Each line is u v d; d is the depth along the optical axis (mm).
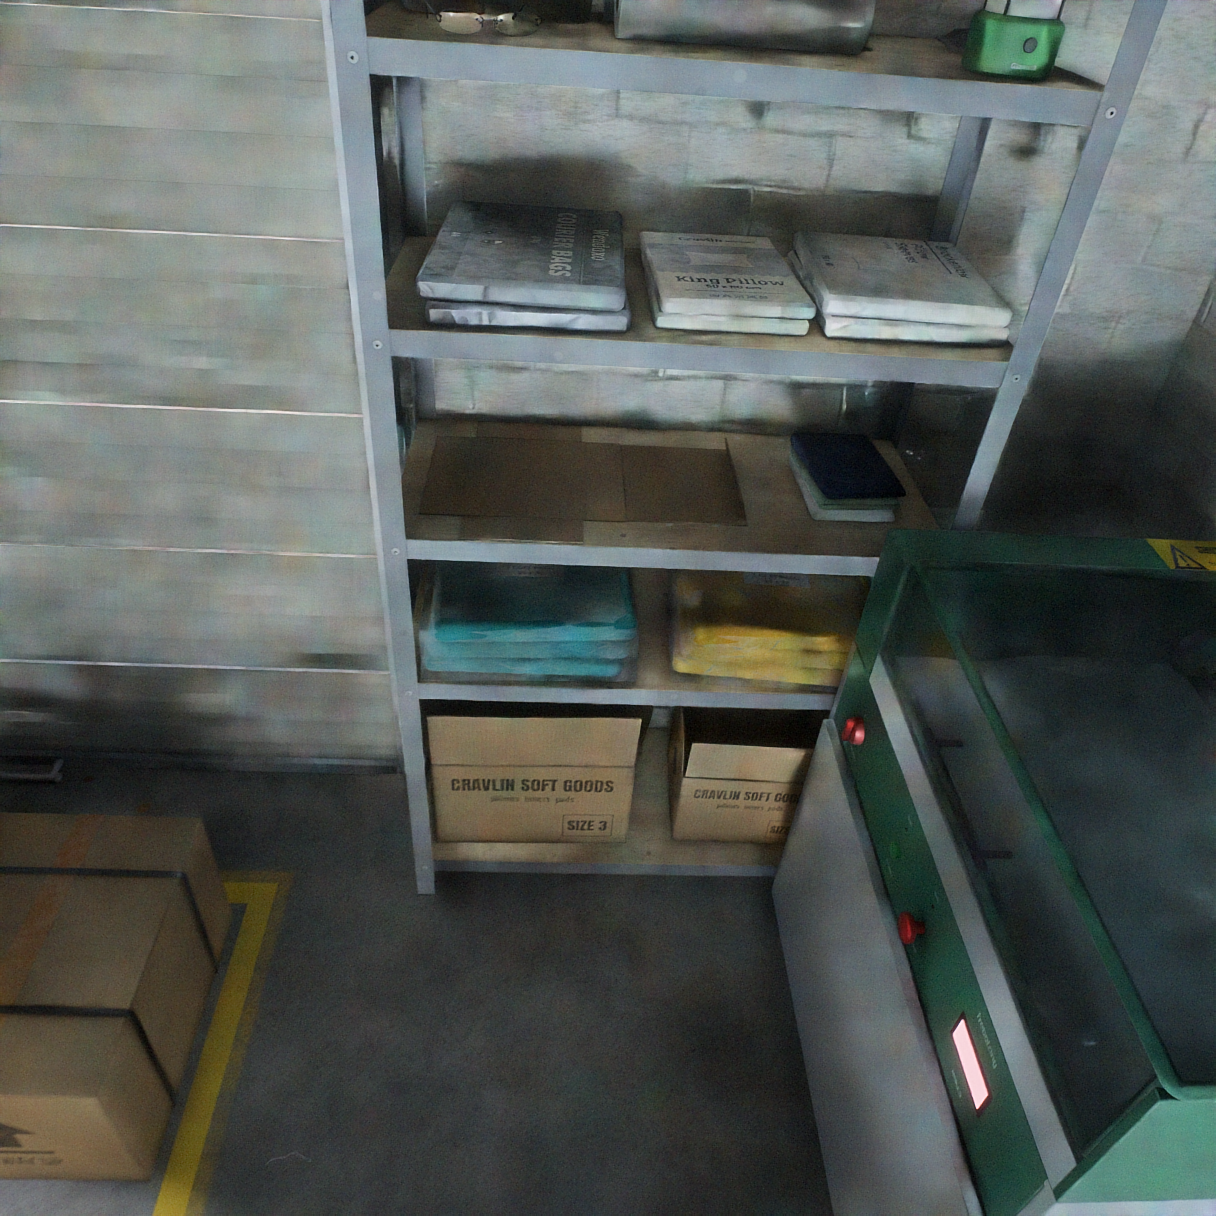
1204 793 1080
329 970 1809
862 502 1490
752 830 1943
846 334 1256
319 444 1690
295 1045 1689
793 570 1447
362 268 1134
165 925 1535
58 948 1470
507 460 1590
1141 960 922
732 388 1705
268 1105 1604
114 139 1380
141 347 1574
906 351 1243
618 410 1727
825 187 1488
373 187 1076
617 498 1516
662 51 1034
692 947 1902
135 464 1704
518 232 1334
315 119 1371
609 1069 1694
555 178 1469
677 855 1935
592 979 1832
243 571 1852
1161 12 983
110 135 1378
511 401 1710
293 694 2060
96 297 1518
